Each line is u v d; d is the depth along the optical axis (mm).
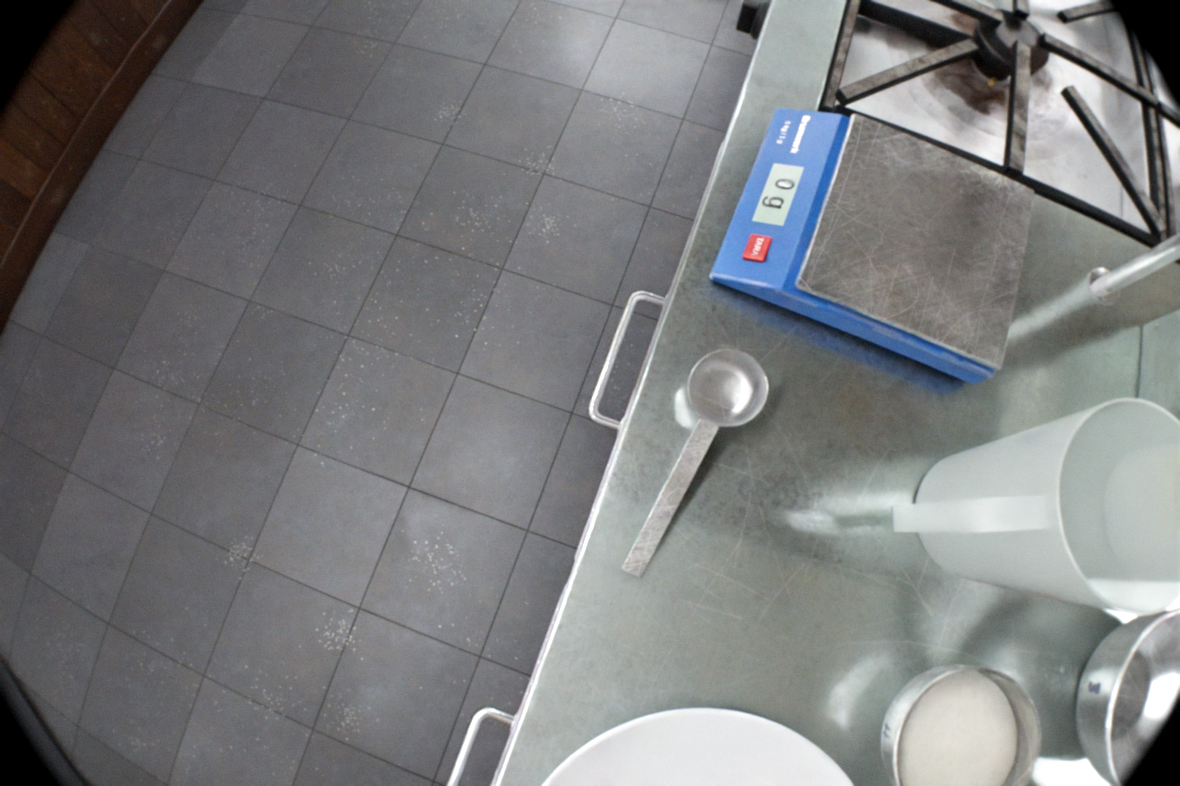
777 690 410
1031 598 422
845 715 405
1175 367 418
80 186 1526
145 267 1463
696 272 482
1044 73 602
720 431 452
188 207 1502
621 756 388
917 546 432
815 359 465
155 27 1550
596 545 433
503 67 1594
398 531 1312
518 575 1291
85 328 1425
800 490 442
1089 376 462
